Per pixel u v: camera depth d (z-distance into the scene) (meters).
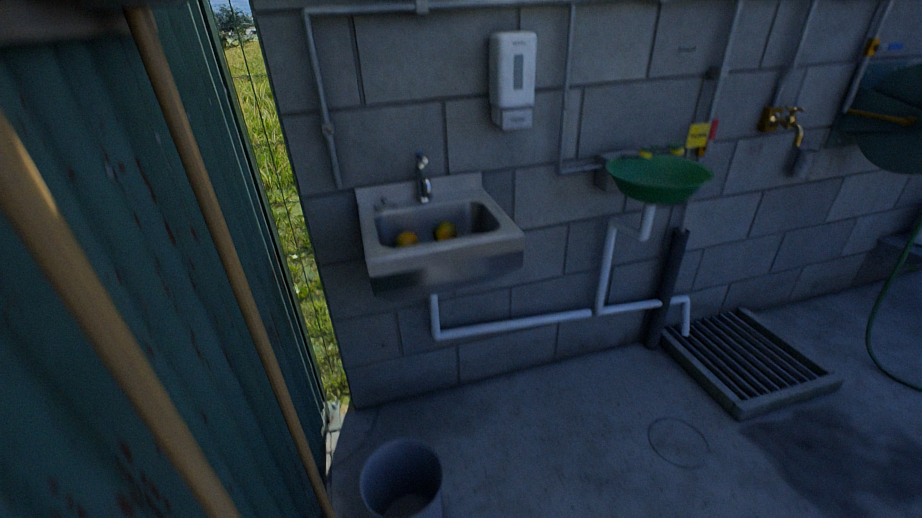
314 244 1.283
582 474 1.411
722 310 2.014
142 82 0.579
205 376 0.598
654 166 1.332
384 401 1.702
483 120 1.231
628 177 1.332
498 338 1.699
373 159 1.200
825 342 1.888
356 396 1.647
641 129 1.389
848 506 1.274
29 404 0.300
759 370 1.761
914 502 1.273
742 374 1.706
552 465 1.444
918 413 1.543
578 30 1.173
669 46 1.269
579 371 1.812
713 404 1.629
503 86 1.101
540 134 1.302
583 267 1.630
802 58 1.419
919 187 1.955
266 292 1.044
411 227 1.221
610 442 1.510
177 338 0.546
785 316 2.056
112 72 0.505
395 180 1.249
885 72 1.537
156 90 0.482
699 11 1.239
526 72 1.097
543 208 1.442
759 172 1.628
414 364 1.644
